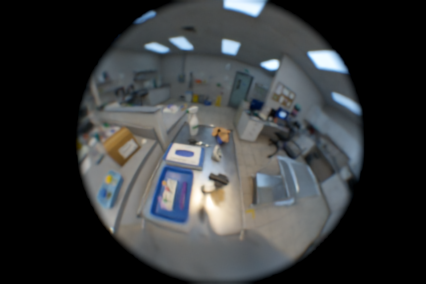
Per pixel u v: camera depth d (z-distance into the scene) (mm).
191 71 2824
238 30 660
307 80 1060
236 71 2930
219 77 3185
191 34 879
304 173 649
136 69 1208
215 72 3005
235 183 392
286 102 1701
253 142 2178
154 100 2503
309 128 2245
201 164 372
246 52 1600
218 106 4002
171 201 225
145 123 365
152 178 282
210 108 3518
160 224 150
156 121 362
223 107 4041
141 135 406
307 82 1100
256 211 830
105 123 226
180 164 369
